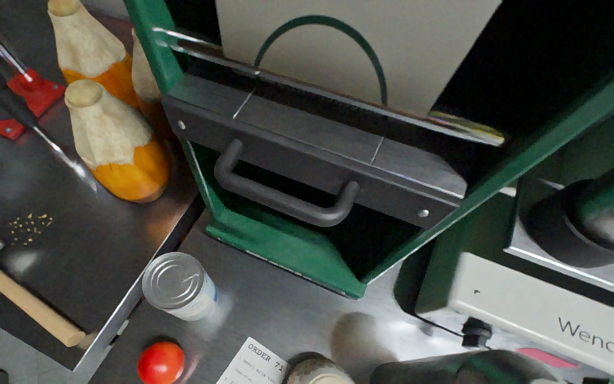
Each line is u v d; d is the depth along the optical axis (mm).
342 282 309
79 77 408
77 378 1165
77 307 394
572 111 94
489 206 281
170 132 437
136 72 377
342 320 328
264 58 137
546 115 104
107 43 400
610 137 245
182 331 328
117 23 479
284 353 316
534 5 172
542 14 153
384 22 103
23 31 612
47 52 602
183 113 167
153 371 265
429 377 182
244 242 330
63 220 446
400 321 326
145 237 432
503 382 143
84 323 385
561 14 131
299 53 127
